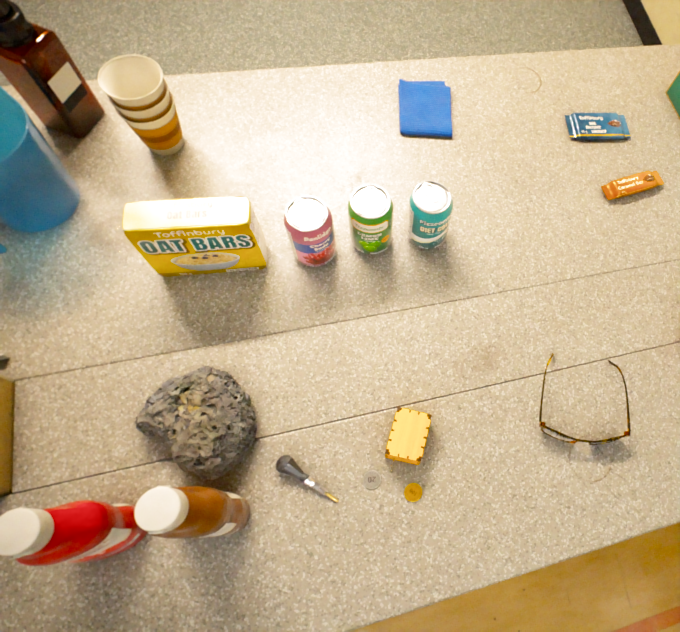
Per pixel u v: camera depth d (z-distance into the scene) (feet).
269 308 2.678
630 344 2.965
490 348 2.809
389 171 3.112
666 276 3.181
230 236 2.416
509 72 3.577
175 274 2.635
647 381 2.898
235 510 2.119
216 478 2.346
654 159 3.515
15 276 2.515
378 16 7.572
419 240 2.844
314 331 2.675
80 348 2.447
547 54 3.706
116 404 2.386
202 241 2.411
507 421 2.677
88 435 2.319
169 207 2.320
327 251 2.686
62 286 2.537
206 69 6.710
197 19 6.982
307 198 2.546
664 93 3.767
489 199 3.163
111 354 2.461
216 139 2.987
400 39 7.481
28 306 2.475
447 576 2.363
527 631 4.973
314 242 2.543
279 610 2.202
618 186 3.289
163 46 6.725
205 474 2.251
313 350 2.638
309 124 3.136
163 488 1.711
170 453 2.350
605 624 5.115
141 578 2.158
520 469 2.599
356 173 3.067
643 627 5.161
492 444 2.620
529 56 3.667
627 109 3.643
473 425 2.639
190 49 6.782
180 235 2.338
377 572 2.320
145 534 2.198
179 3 7.029
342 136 3.146
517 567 2.428
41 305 2.487
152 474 2.307
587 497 2.605
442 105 3.322
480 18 7.921
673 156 3.555
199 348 2.543
